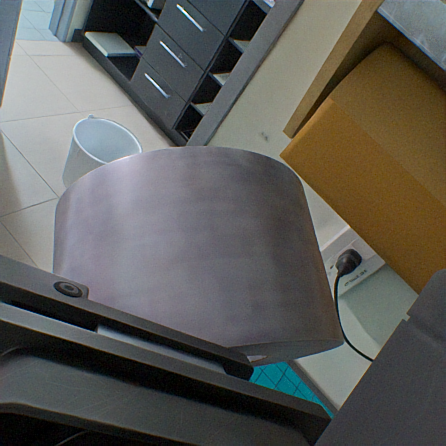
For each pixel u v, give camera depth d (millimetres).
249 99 633
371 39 381
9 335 81
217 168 160
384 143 386
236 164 164
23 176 1689
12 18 1455
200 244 144
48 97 2107
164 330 114
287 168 187
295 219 172
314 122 412
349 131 398
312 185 434
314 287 160
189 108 2318
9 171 1666
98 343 89
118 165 163
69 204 173
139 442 79
